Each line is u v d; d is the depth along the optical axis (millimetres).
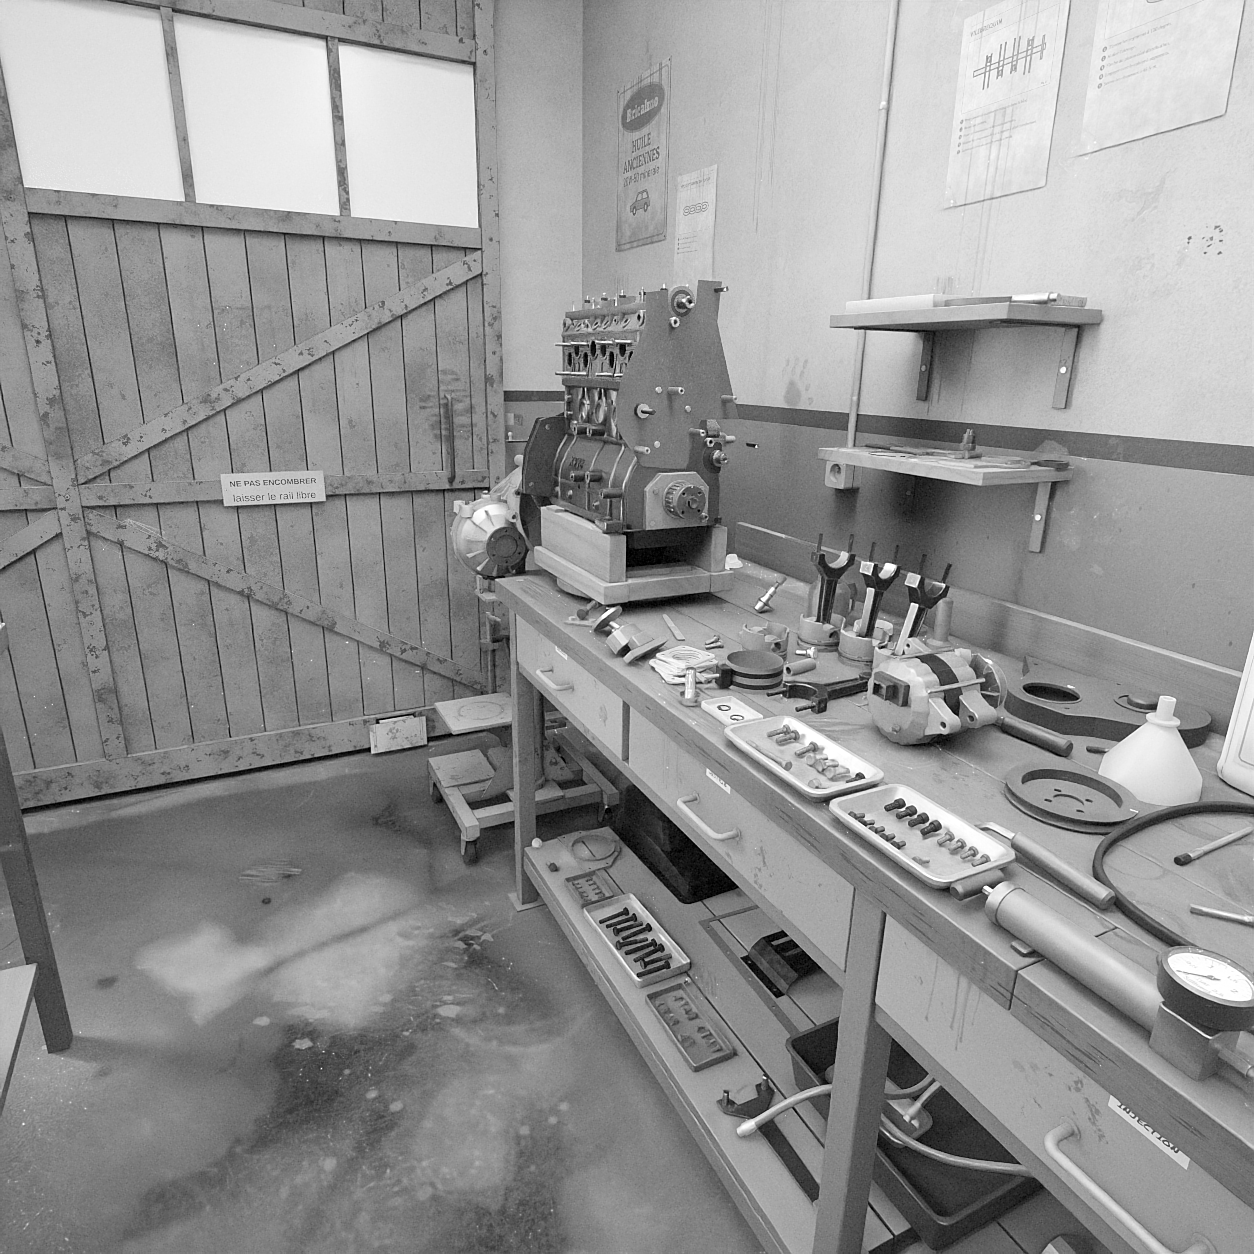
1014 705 1207
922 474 1350
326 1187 1415
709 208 2168
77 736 2547
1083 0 1234
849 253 1733
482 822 2306
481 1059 1681
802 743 1103
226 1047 1699
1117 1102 656
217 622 2634
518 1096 1597
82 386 2305
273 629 2716
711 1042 1497
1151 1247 603
